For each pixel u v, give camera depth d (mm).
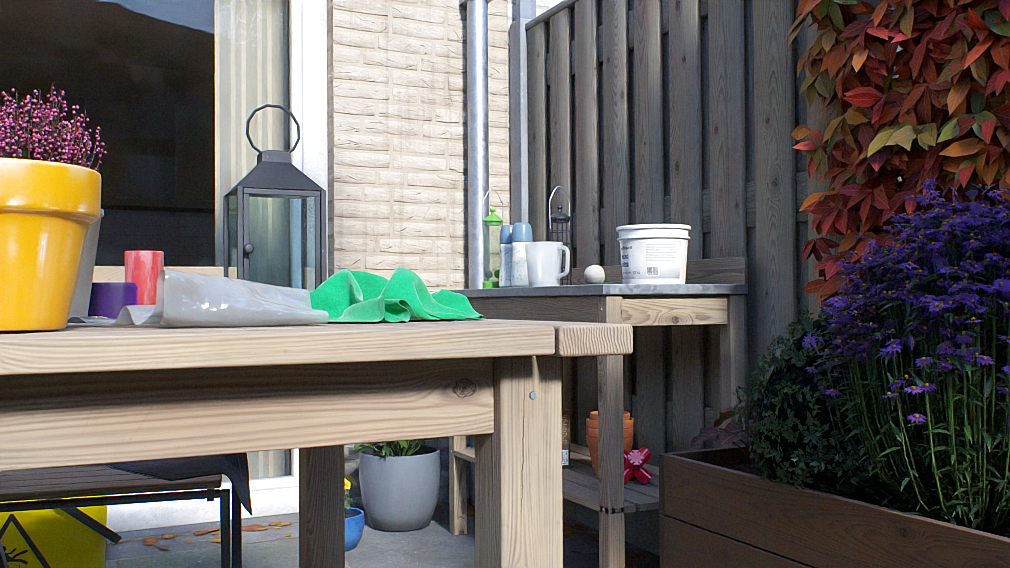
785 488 1661
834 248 2087
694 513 1902
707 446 2527
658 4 2709
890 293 1420
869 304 1528
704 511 1873
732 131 2406
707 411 2526
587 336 805
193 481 1511
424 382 804
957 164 1679
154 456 705
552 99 3297
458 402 818
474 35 3403
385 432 787
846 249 1939
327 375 766
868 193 1877
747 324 2401
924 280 1476
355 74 3297
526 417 831
